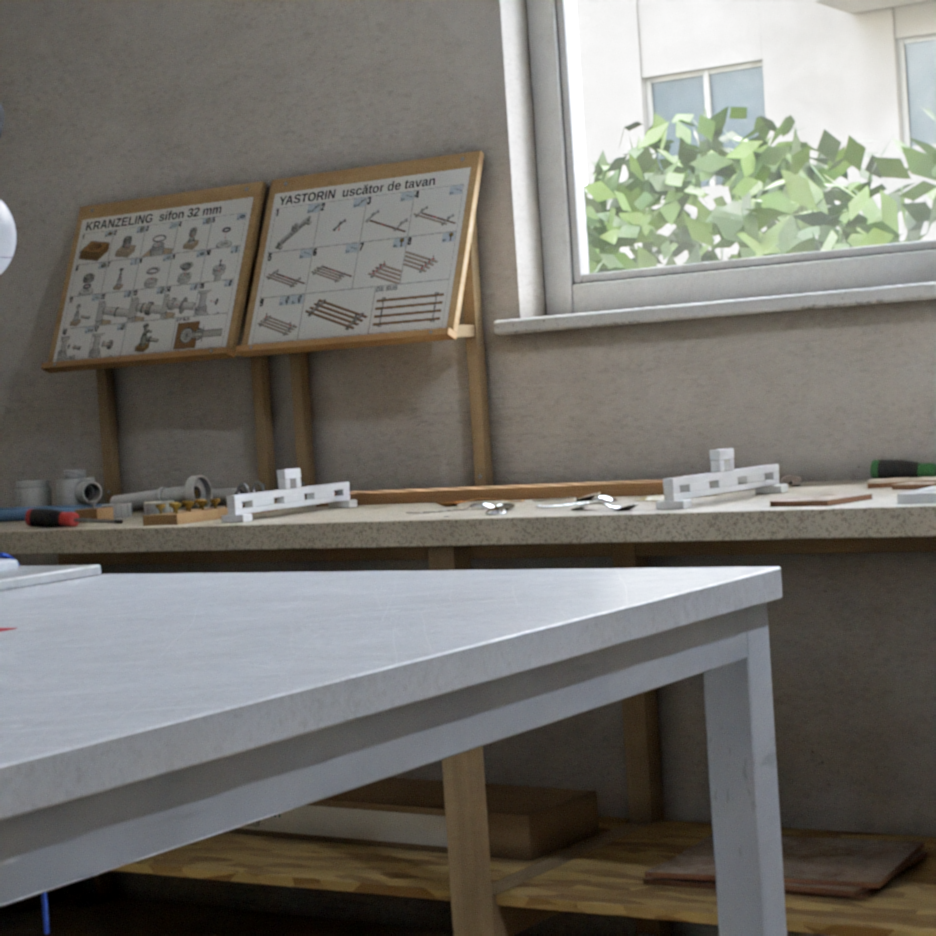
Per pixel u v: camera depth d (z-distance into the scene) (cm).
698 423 336.3
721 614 163.4
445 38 357.3
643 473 342.2
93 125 401.4
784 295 322.5
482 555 353.5
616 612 148.8
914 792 320.6
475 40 354.1
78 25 401.8
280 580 192.2
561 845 324.5
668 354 338.4
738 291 340.2
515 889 300.0
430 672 128.5
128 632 154.4
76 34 402.2
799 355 326.1
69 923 392.4
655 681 155.6
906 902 278.4
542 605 154.3
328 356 375.0
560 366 349.3
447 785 294.5
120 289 388.3
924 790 319.7
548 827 321.7
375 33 365.0
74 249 398.7
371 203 361.7
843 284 330.4
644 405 341.3
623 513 274.7
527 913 304.8
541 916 308.2
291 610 163.1
